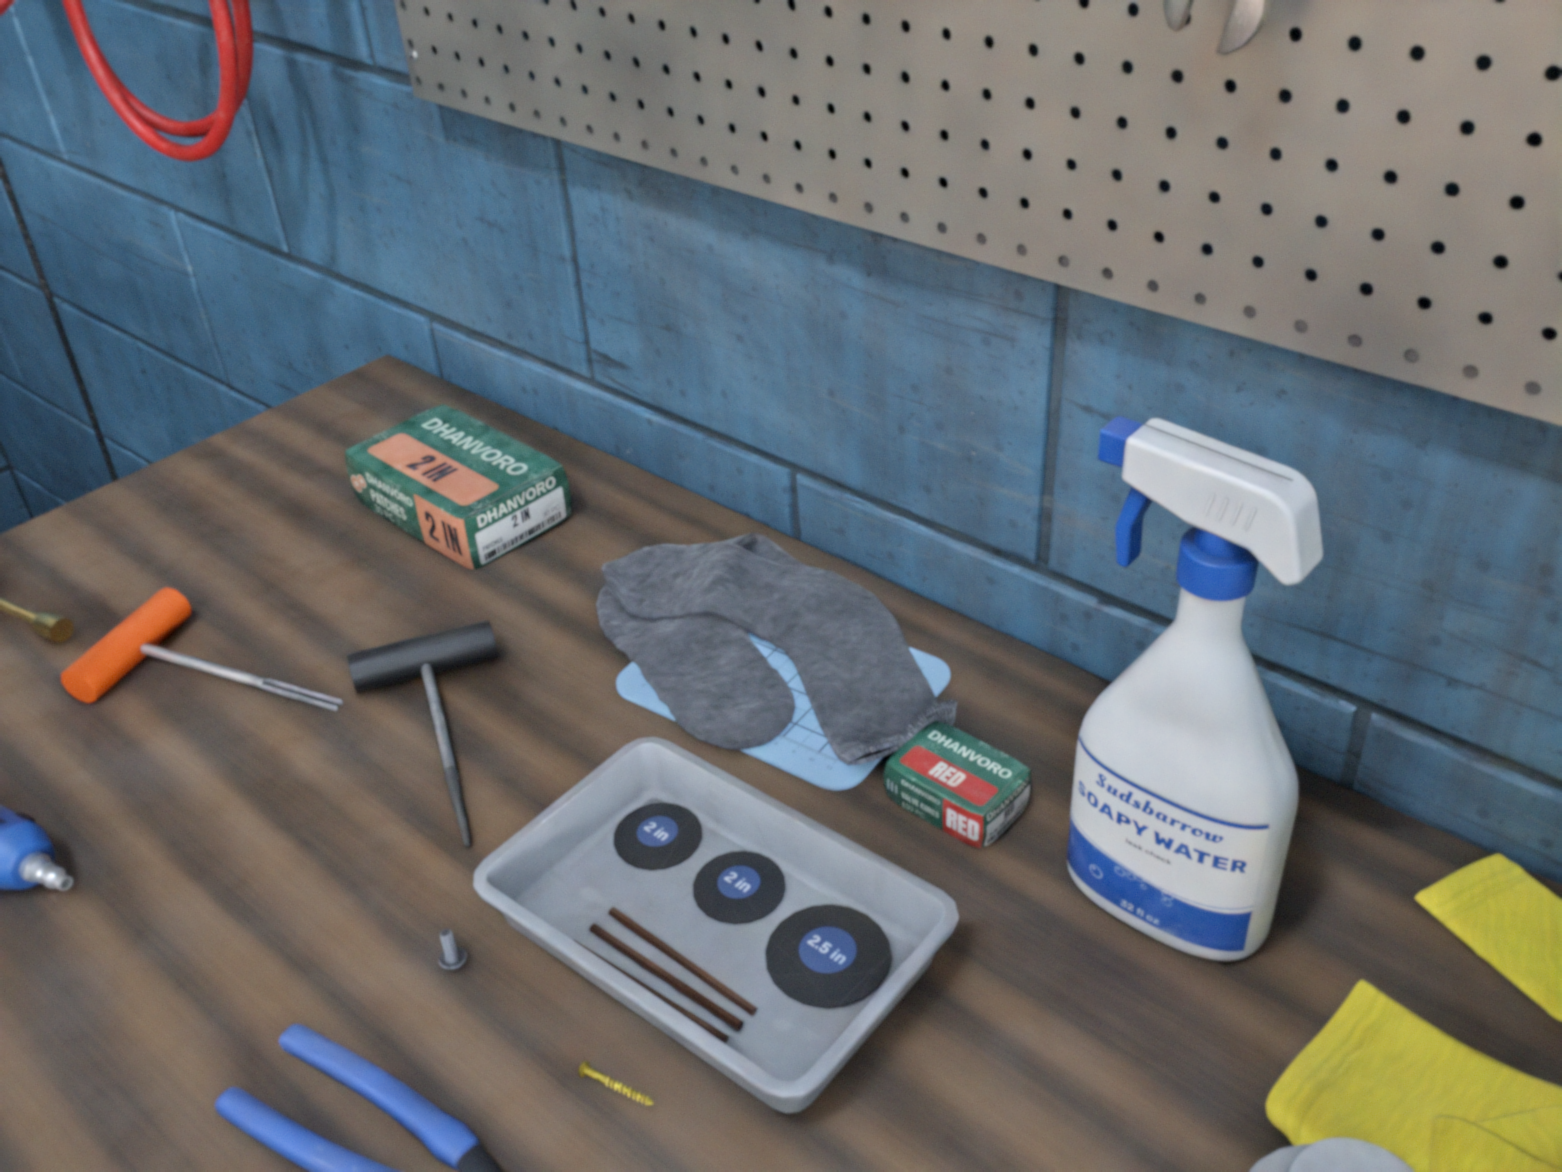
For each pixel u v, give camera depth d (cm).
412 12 100.2
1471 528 69.1
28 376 199.1
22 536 108.4
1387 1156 52.4
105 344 174.7
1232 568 60.6
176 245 148.3
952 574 94.7
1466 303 61.8
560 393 115.0
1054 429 83.6
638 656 92.0
